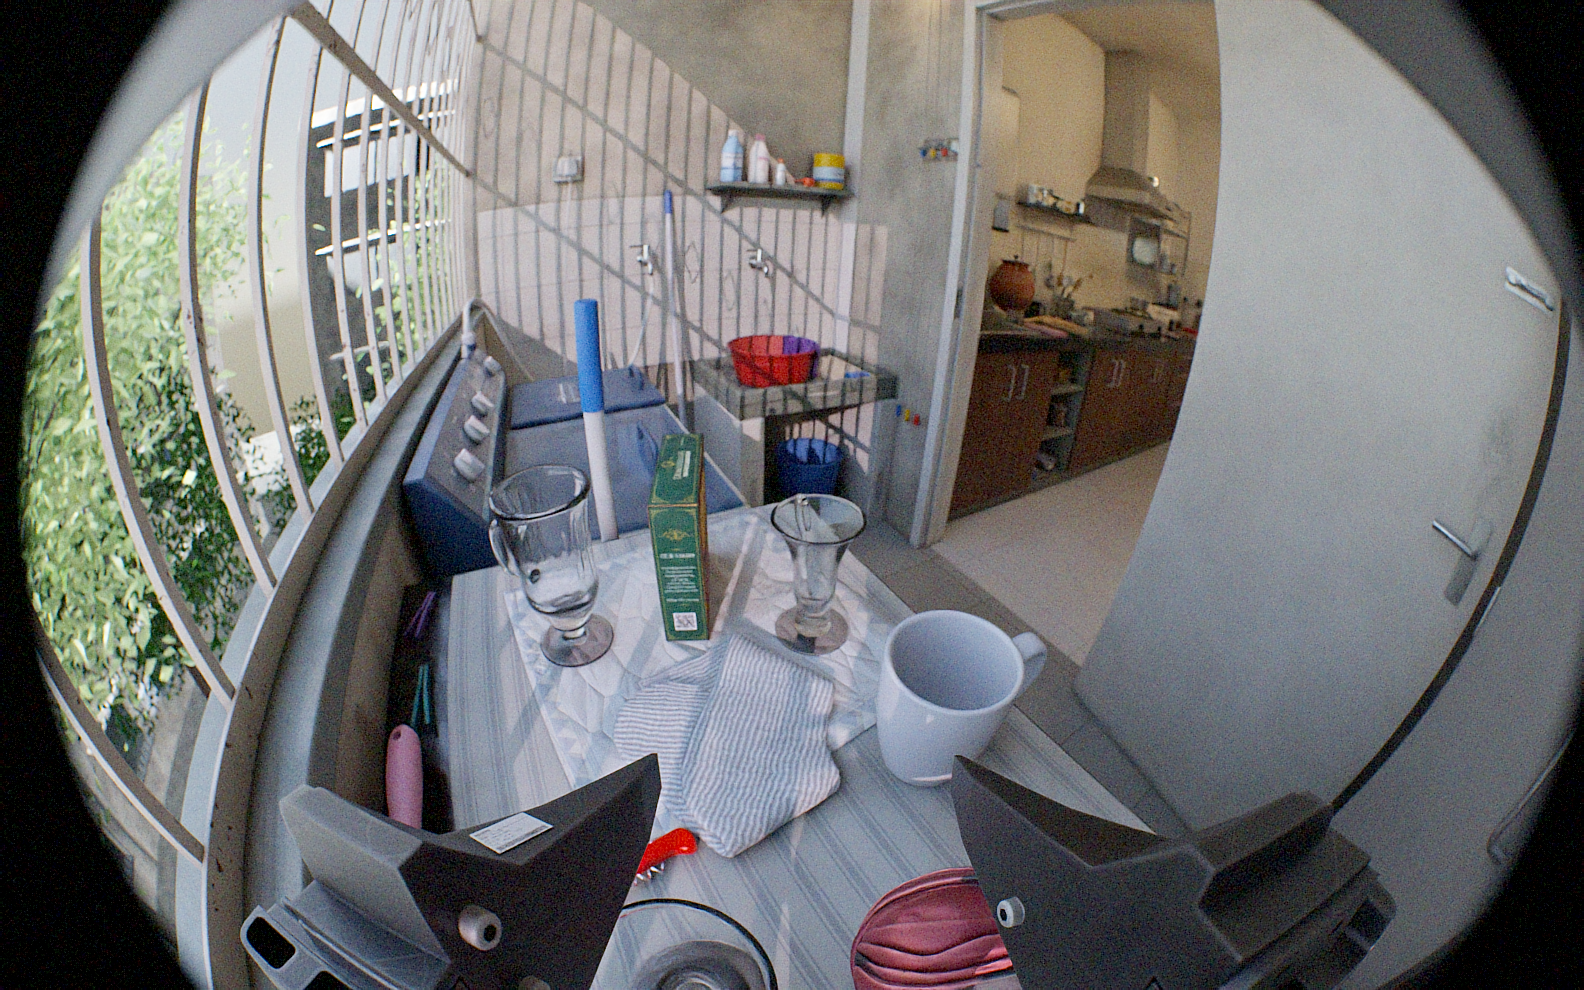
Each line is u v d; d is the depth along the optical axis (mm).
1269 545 770
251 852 80
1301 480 689
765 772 293
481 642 371
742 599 462
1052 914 57
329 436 369
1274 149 577
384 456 473
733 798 271
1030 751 320
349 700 235
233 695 130
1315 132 465
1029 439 2289
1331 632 602
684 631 402
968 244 1551
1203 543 946
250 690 148
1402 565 451
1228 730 829
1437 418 368
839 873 242
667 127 1570
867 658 405
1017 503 2466
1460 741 131
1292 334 669
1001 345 1889
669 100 1519
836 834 266
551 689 341
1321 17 297
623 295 1781
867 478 2149
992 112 1363
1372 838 204
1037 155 2326
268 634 189
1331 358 589
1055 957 52
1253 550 811
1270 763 692
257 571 202
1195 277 3315
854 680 383
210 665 117
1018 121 1519
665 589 380
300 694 182
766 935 203
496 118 1231
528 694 334
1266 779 691
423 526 483
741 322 2082
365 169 407
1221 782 816
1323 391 619
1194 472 964
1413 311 384
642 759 101
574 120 1386
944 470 1930
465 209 1328
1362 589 540
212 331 1952
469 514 518
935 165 1548
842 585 489
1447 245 267
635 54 1363
